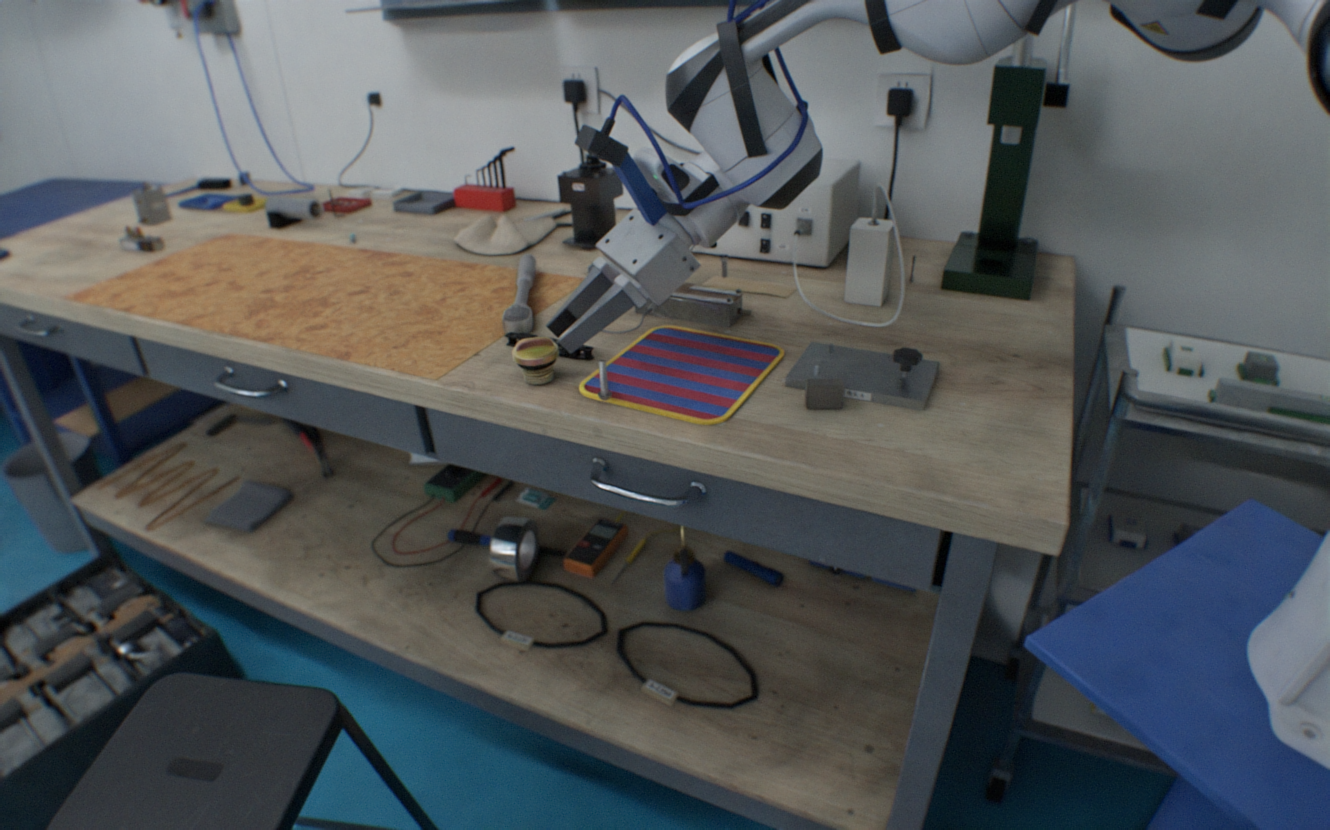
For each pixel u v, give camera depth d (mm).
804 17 661
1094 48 1045
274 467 1900
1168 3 492
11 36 2142
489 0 1278
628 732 1200
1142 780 1324
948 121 1183
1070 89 1085
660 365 893
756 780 1119
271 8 1647
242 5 1679
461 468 1805
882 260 999
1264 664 513
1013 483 675
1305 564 617
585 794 1370
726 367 882
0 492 2266
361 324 1042
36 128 2301
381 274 1218
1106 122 1085
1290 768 452
